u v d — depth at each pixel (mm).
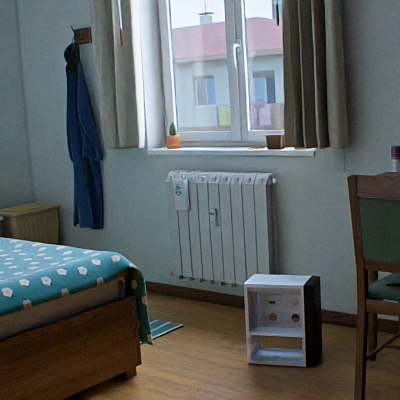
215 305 4344
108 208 4844
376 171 3547
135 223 4706
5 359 2730
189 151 4274
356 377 2852
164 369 3375
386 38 3371
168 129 4568
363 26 3434
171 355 3553
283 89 3613
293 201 3894
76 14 4688
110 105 4394
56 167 5115
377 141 3511
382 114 3465
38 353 2852
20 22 5077
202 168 4254
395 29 3333
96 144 4689
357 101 3536
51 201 5225
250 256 4001
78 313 3027
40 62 5014
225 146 4335
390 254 2659
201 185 4127
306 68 3494
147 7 4388
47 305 2919
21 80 5169
